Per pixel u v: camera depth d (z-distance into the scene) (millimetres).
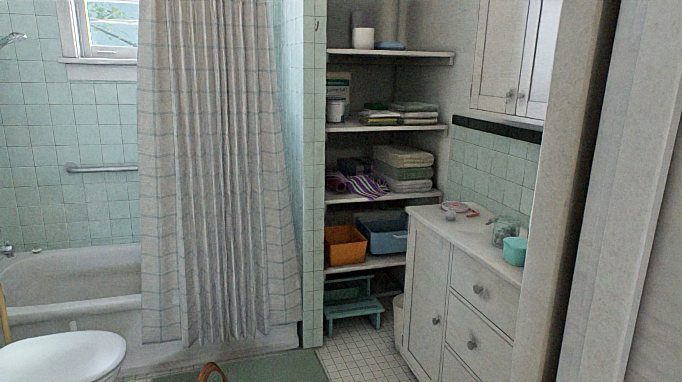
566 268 414
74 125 2515
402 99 2913
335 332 2596
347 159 2930
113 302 2082
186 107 1920
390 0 2866
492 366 1547
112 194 2665
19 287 2471
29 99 2422
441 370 1889
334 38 2822
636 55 323
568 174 386
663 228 312
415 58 2659
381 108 2616
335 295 2837
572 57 371
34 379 1521
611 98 350
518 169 1898
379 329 2636
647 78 305
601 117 359
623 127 336
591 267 371
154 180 1984
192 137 1994
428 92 2589
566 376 411
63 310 2023
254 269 2239
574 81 372
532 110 1564
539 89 1536
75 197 2610
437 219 1920
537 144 1787
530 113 1574
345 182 2405
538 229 417
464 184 2286
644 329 330
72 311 2035
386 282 3145
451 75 2351
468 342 1630
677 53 286
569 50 372
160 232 2034
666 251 311
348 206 3148
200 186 2028
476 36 1844
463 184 2295
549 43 1482
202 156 1995
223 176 2038
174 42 1888
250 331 2284
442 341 1866
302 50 2044
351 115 2756
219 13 1896
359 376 2236
